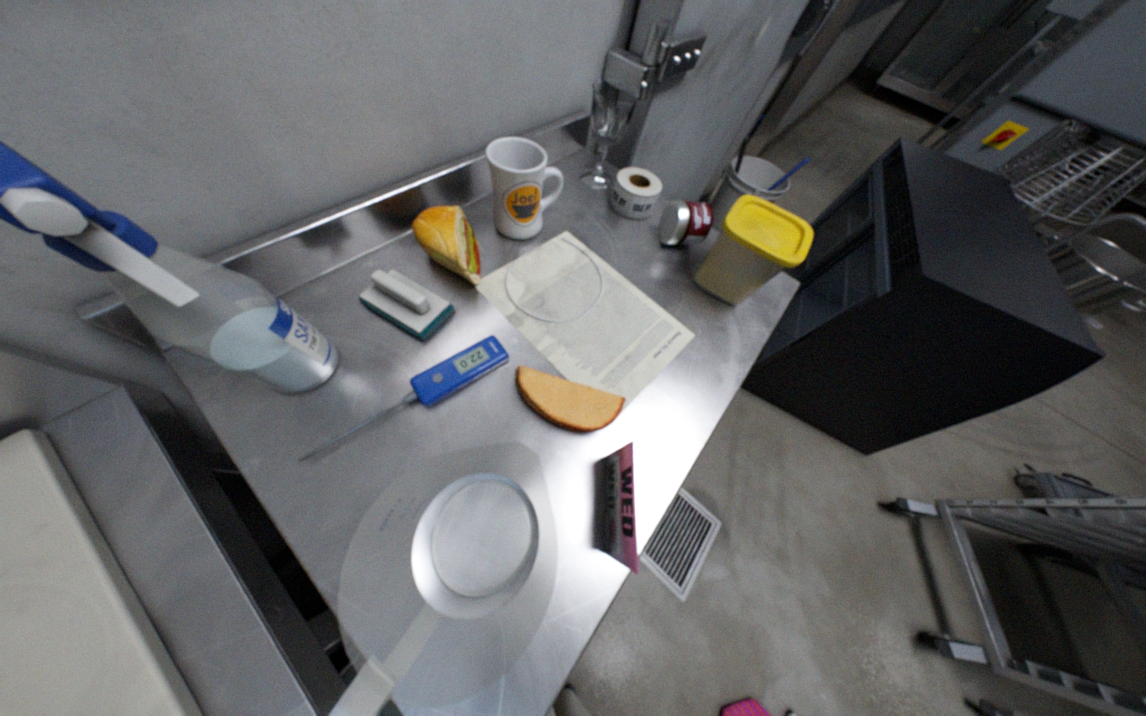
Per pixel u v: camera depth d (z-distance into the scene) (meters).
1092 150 1.211
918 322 0.865
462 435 0.332
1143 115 1.070
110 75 0.217
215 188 0.293
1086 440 1.631
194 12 0.226
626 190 0.524
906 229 0.948
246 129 0.283
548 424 0.351
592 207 0.567
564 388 0.341
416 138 0.403
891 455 1.413
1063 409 1.721
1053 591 1.212
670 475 0.343
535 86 0.491
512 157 0.444
